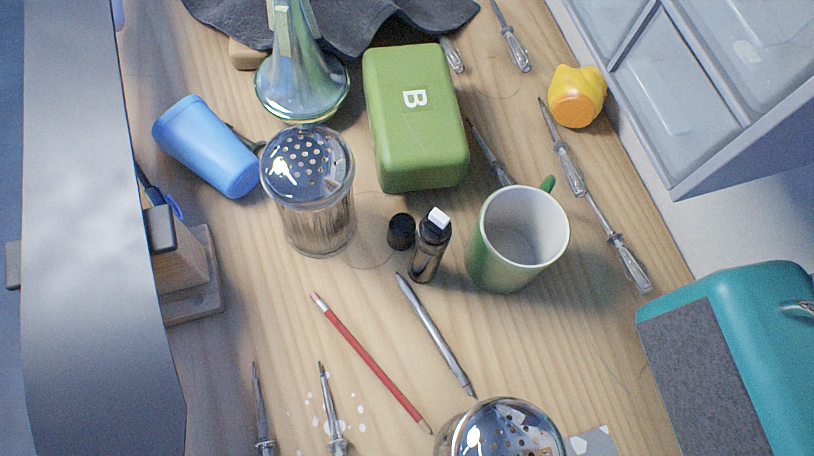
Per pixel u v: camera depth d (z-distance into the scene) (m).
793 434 0.329
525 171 0.569
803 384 0.339
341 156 0.400
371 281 0.506
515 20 0.657
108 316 0.351
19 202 1.452
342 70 0.558
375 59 0.509
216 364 0.465
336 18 0.573
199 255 0.457
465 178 0.560
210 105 0.574
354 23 0.569
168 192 0.528
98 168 0.394
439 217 0.382
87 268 0.362
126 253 0.369
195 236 0.492
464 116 0.592
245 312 0.485
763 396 0.343
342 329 0.478
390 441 0.450
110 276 0.361
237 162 0.491
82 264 0.363
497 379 0.477
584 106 0.550
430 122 0.484
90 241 0.370
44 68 0.426
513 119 0.595
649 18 0.299
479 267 0.471
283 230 0.521
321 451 0.443
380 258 0.516
